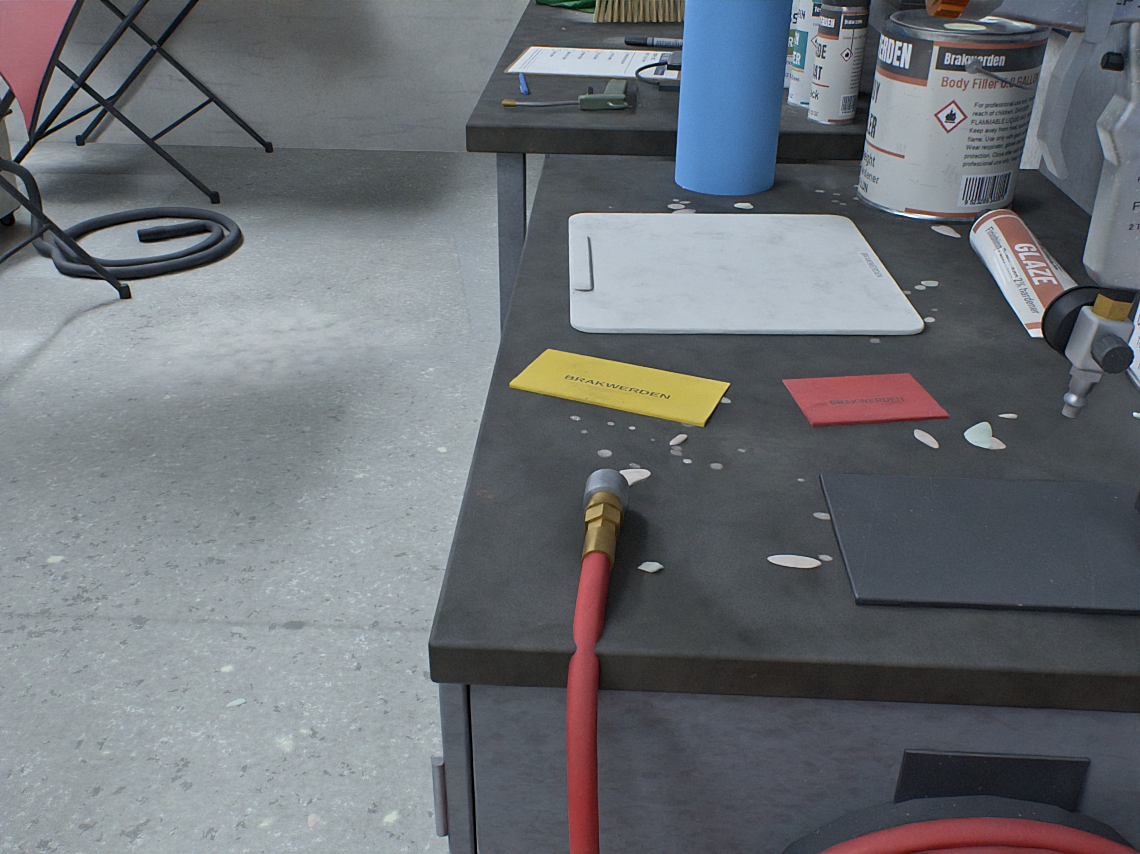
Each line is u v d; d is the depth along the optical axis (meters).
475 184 4.283
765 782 0.618
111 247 3.626
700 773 0.617
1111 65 0.509
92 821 1.574
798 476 0.712
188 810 1.593
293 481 2.374
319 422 2.604
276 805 1.601
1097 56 1.179
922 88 1.104
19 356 2.901
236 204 4.035
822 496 0.691
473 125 1.510
